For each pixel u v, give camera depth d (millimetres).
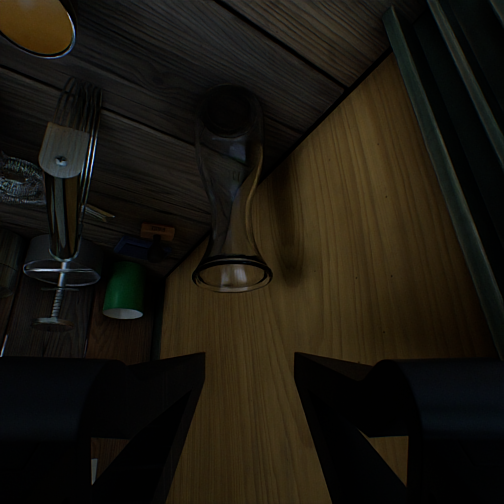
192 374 105
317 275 312
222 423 405
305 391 107
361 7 255
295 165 378
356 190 290
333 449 85
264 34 274
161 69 293
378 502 74
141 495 74
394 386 55
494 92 206
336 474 80
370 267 262
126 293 606
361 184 287
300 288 329
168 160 395
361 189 286
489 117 176
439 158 196
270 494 309
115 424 57
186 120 345
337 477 79
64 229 264
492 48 212
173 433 89
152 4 247
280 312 349
